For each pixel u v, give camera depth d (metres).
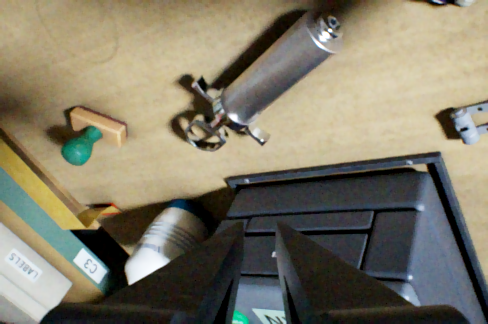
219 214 0.536
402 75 0.326
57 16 0.408
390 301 0.085
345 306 0.084
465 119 0.319
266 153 0.434
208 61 0.381
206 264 0.104
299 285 0.096
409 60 0.316
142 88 0.433
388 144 0.374
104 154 0.536
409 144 0.366
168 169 0.510
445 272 0.365
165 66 0.403
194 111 0.429
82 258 0.842
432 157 0.358
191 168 0.493
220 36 0.359
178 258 0.108
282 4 0.321
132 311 0.071
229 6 0.338
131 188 0.567
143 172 0.532
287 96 0.377
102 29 0.399
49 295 0.851
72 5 0.393
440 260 0.357
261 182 0.467
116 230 0.663
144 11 0.369
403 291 0.294
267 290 0.351
